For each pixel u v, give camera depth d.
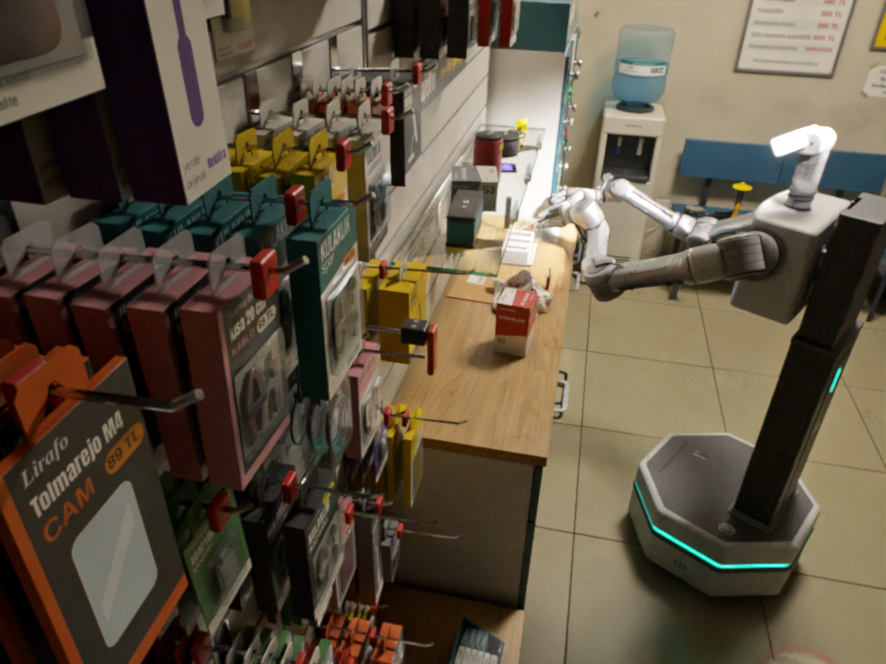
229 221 0.512
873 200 1.699
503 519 1.543
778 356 3.385
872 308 3.650
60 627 0.322
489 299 1.988
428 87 1.482
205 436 0.432
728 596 2.181
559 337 1.826
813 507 2.169
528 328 1.695
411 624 1.621
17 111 0.237
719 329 3.593
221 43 0.562
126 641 0.379
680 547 2.137
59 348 0.352
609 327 3.585
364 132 0.711
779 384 1.872
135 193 0.365
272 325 0.459
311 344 0.517
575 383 3.151
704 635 2.060
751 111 3.648
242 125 0.719
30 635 0.336
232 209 0.525
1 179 0.363
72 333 0.420
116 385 0.342
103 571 0.350
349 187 0.718
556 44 2.253
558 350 1.772
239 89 0.703
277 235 0.512
